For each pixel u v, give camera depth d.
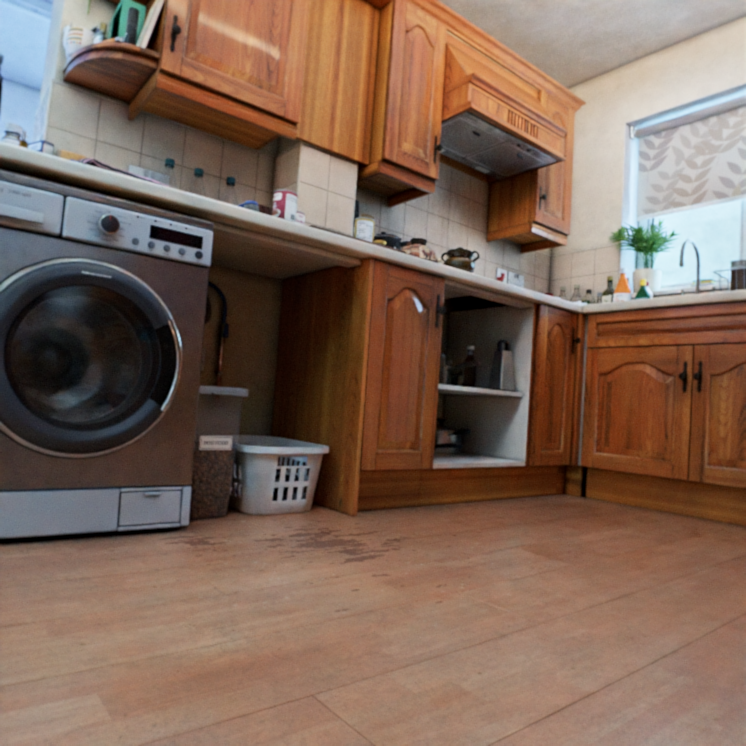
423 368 2.108
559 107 3.096
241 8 1.929
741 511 2.181
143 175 2.039
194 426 1.544
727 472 2.175
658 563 1.525
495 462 2.385
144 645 0.834
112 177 1.406
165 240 1.483
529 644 0.937
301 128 2.196
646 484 2.484
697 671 0.862
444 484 2.260
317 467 1.936
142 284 1.423
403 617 1.025
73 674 0.729
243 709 0.682
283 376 2.332
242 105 1.954
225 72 1.903
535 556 1.527
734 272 2.322
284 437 2.286
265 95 1.988
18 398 1.245
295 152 2.253
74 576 1.107
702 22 2.865
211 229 1.568
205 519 1.702
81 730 0.610
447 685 0.779
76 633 0.853
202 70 1.845
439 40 2.520
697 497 2.313
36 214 1.274
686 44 3.016
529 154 2.809
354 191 2.383
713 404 2.242
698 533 1.974
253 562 1.300
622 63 3.278
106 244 1.395
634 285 3.184
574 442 2.683
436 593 1.170
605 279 3.289
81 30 1.805
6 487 1.270
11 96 3.901
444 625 0.999
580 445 2.710
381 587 1.186
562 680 0.813
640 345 2.491
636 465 2.460
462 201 3.090
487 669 0.836
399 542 1.588
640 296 2.993
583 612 1.106
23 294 1.244
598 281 3.323
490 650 0.904
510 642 0.941
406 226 2.839
